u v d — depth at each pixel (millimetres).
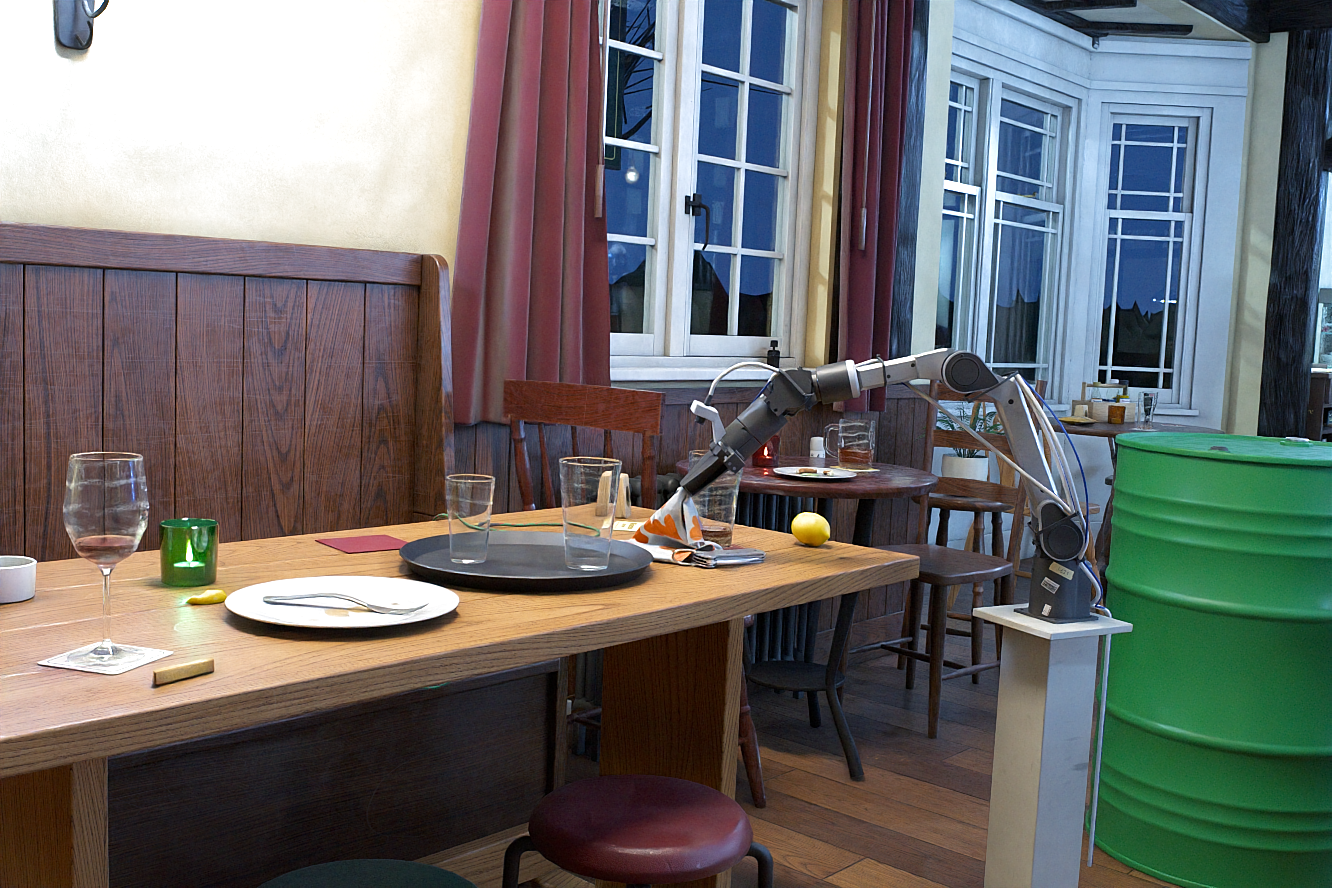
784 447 3873
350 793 2221
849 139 3791
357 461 2707
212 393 2450
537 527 2206
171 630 1410
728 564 1911
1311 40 6322
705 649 2107
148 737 1136
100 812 1327
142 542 2375
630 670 2225
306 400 2603
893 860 2691
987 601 5352
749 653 3298
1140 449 2690
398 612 1513
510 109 2893
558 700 2543
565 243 2978
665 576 1828
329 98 2625
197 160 2429
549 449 3170
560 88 2909
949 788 3132
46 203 2232
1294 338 6439
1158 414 6616
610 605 1629
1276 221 6482
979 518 4079
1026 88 6037
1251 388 6598
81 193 2275
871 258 3838
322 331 2615
